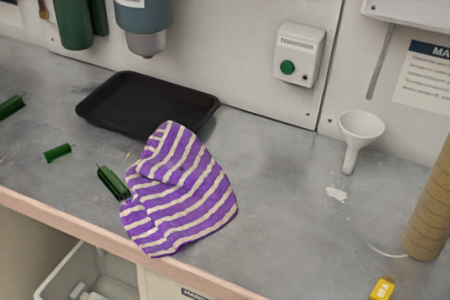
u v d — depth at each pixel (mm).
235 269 735
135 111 1025
